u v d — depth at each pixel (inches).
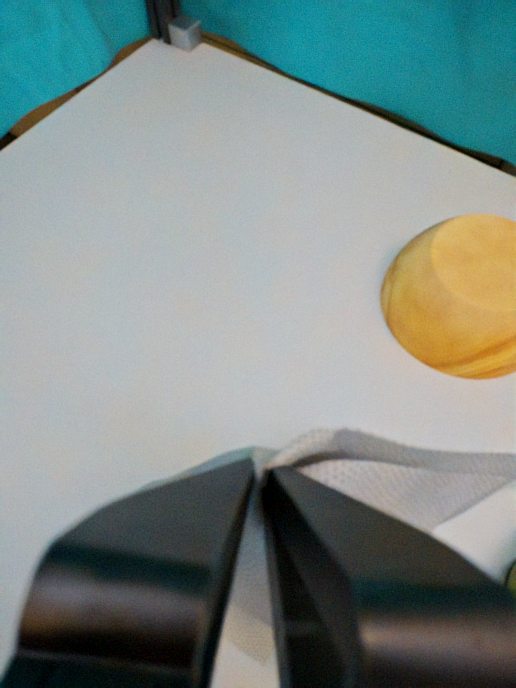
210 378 15.43
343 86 21.15
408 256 15.27
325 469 5.27
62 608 2.01
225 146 20.20
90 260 17.64
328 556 2.59
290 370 15.50
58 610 2.01
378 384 15.22
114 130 20.80
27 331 16.34
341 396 15.06
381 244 17.71
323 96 21.54
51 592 2.03
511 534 13.14
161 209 18.69
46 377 15.55
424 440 14.38
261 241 17.88
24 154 20.25
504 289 13.80
